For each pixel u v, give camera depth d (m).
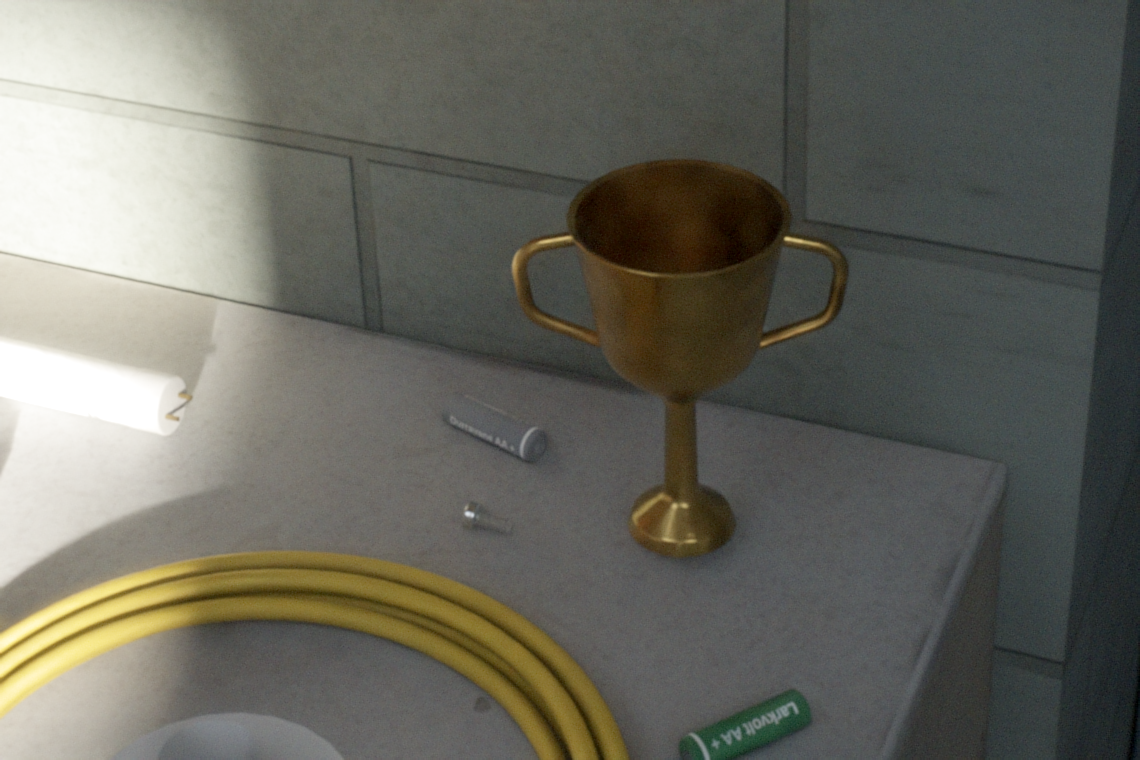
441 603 0.932
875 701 0.896
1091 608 1.120
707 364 0.895
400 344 1.117
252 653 0.941
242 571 0.957
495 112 1.039
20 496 1.037
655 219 0.939
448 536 0.995
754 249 0.924
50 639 0.932
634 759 0.878
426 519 1.005
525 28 1.011
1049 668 1.060
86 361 1.076
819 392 1.039
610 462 1.030
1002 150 0.943
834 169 0.980
